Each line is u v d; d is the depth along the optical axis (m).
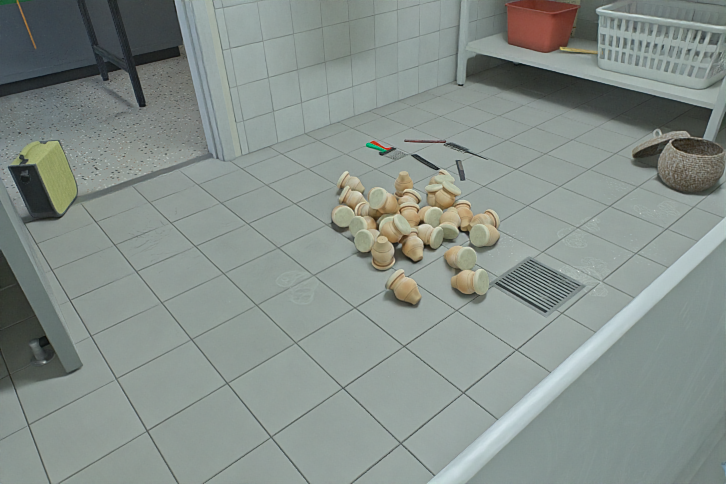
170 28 3.608
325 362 1.351
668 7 2.440
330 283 1.610
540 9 2.857
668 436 0.373
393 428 1.183
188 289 1.614
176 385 1.308
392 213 1.793
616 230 1.780
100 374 1.348
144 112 2.873
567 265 1.636
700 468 0.495
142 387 1.308
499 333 1.410
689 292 0.262
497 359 1.336
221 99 2.189
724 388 0.465
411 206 1.808
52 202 1.926
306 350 1.387
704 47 2.099
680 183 1.934
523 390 1.254
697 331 0.308
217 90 2.162
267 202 2.026
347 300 1.543
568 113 2.624
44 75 3.281
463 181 2.099
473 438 1.154
